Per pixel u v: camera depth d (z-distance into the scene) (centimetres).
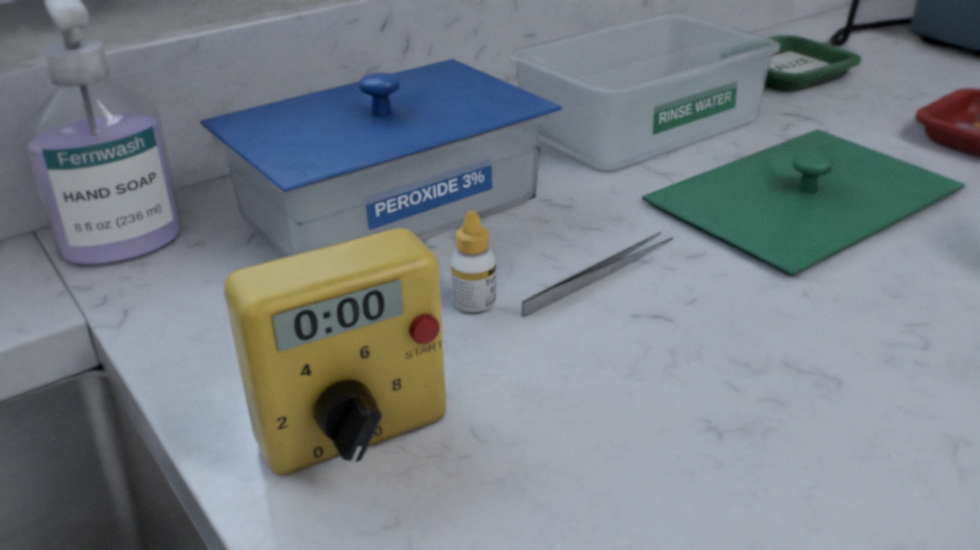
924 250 50.9
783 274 48.8
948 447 36.8
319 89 62.0
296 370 33.4
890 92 73.2
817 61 77.6
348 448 33.3
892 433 37.7
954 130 61.3
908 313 45.4
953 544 32.4
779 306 46.1
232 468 36.4
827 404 39.4
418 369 36.3
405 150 47.7
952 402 39.3
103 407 47.9
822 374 41.2
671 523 33.6
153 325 45.4
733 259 50.3
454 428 38.4
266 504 34.7
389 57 64.3
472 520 33.9
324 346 33.5
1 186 51.9
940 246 51.2
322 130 50.3
